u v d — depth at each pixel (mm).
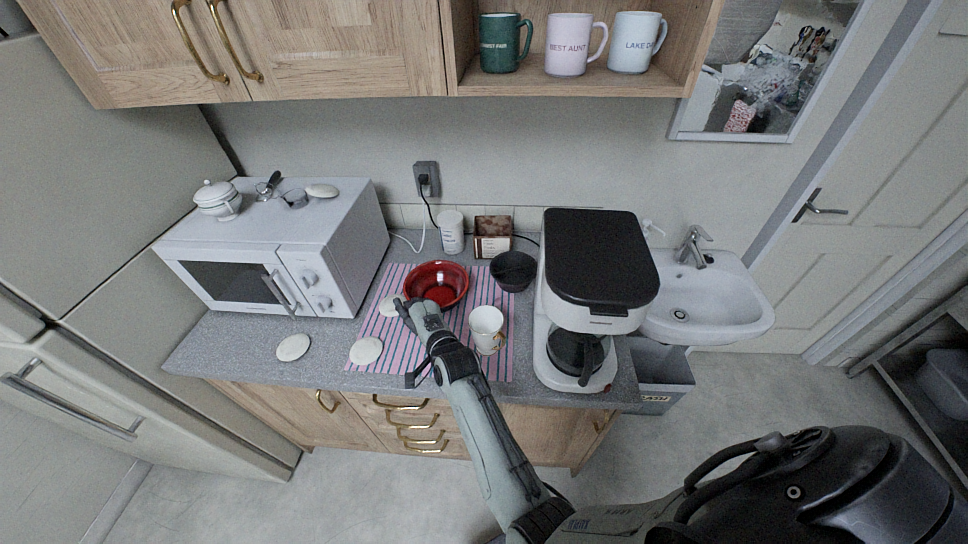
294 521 1262
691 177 993
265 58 558
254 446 1163
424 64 549
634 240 614
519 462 440
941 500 111
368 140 993
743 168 957
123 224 724
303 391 921
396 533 1232
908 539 105
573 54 563
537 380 758
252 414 1139
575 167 1003
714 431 1469
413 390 749
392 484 1358
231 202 789
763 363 1709
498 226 1117
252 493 1334
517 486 411
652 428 1493
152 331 796
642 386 1310
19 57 527
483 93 576
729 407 1546
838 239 1179
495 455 444
